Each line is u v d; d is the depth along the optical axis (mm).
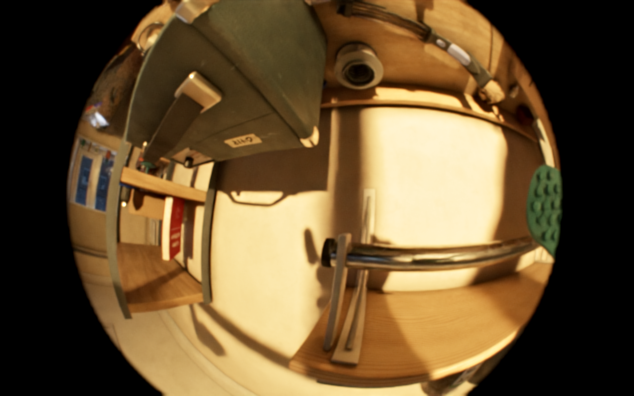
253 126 127
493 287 120
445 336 79
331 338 105
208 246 442
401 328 127
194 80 55
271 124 124
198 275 478
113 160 571
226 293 406
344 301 223
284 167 407
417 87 277
